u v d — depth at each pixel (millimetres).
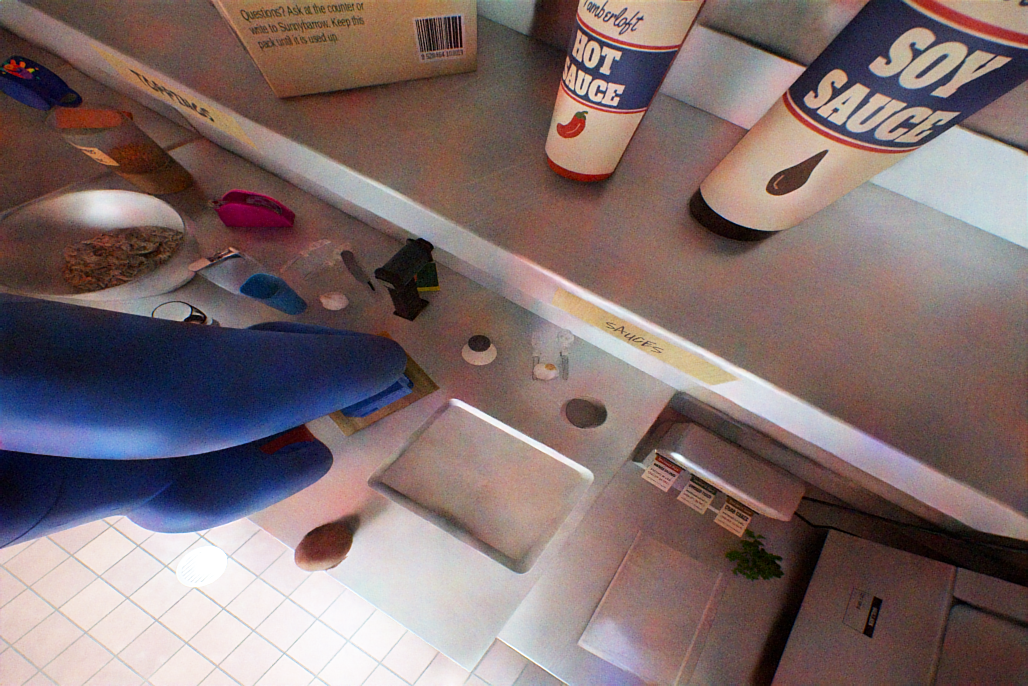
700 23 185
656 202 180
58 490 147
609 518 632
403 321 625
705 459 579
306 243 672
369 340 248
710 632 575
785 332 154
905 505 590
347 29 165
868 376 149
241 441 140
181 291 603
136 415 101
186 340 116
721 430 699
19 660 1000
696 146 203
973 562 625
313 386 165
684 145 203
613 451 568
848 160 117
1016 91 154
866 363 151
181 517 197
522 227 163
